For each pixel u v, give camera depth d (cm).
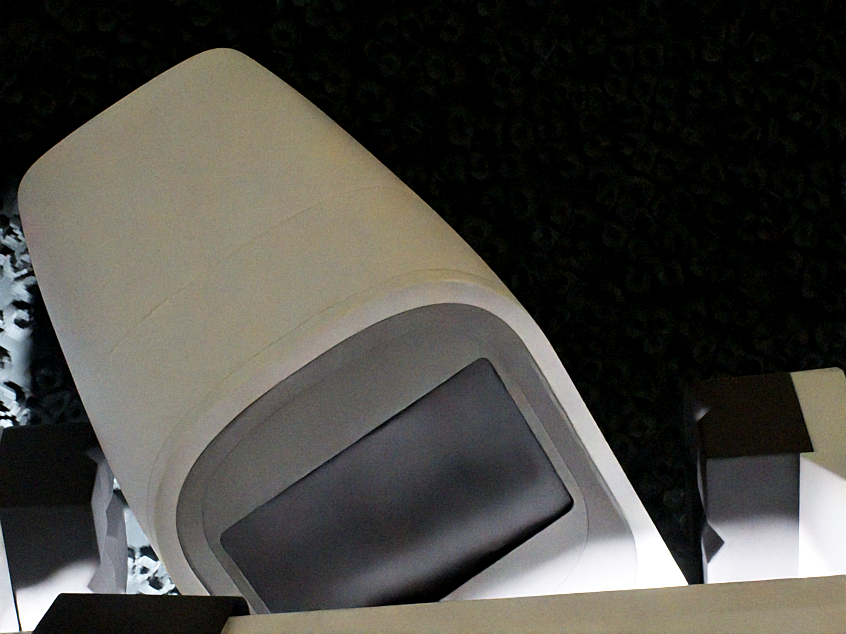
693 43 25.3
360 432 20.6
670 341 26.0
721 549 22.1
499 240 25.3
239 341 20.2
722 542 22.1
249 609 20.9
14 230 24.0
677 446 26.3
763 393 22.6
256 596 20.9
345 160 21.5
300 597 21.1
